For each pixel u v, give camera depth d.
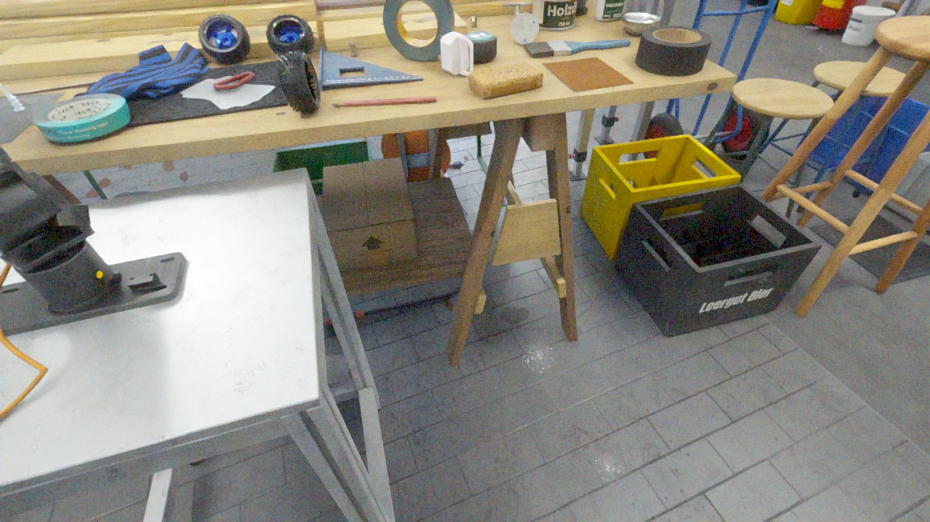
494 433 1.118
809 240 1.210
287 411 0.394
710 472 1.041
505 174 0.847
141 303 0.473
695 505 0.991
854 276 1.499
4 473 0.351
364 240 1.069
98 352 0.434
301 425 0.415
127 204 0.617
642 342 1.315
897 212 1.745
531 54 0.849
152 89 0.731
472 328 1.365
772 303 1.347
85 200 1.911
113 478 0.386
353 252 1.087
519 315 1.399
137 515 0.998
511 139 0.797
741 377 1.224
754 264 1.165
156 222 0.586
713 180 1.394
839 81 1.545
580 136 1.833
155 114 0.684
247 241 0.554
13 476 0.349
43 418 0.385
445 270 1.120
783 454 1.070
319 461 0.472
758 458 1.064
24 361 0.428
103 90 0.692
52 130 0.604
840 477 1.031
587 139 1.844
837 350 1.284
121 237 0.564
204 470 1.066
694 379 1.222
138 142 0.628
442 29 0.802
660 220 1.416
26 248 0.435
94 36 0.921
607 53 0.863
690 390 1.197
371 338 1.343
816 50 3.093
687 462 1.059
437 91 0.744
